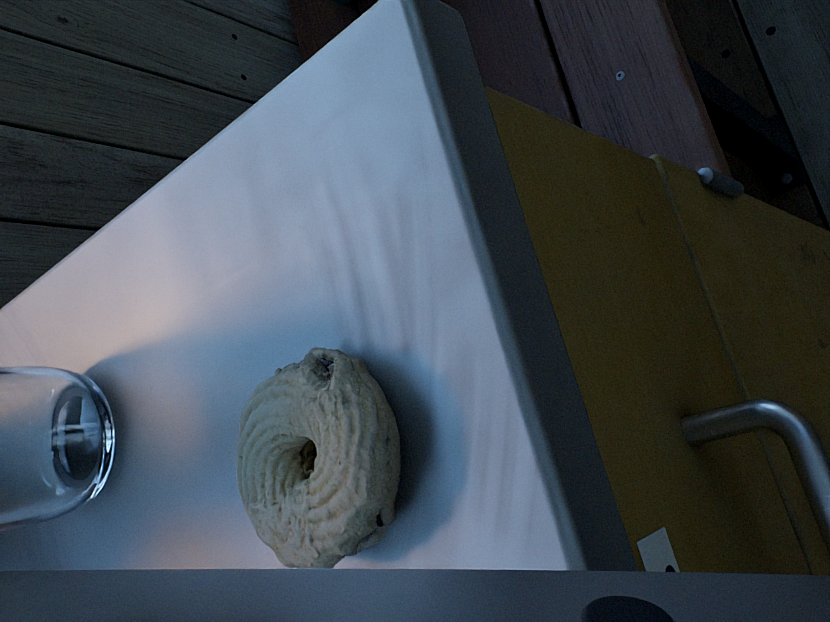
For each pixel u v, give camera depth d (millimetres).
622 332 268
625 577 59
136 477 288
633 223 317
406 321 206
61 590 57
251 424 220
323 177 228
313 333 229
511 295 192
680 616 53
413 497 203
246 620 52
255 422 219
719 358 339
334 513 198
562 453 184
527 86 704
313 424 203
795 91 976
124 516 293
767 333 416
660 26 626
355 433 195
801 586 58
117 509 296
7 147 616
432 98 202
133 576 59
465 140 203
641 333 281
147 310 286
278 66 919
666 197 365
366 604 54
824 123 954
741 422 265
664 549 231
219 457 257
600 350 249
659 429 262
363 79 218
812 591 57
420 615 53
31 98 648
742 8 1019
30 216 609
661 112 623
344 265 221
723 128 780
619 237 299
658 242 333
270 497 214
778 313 451
